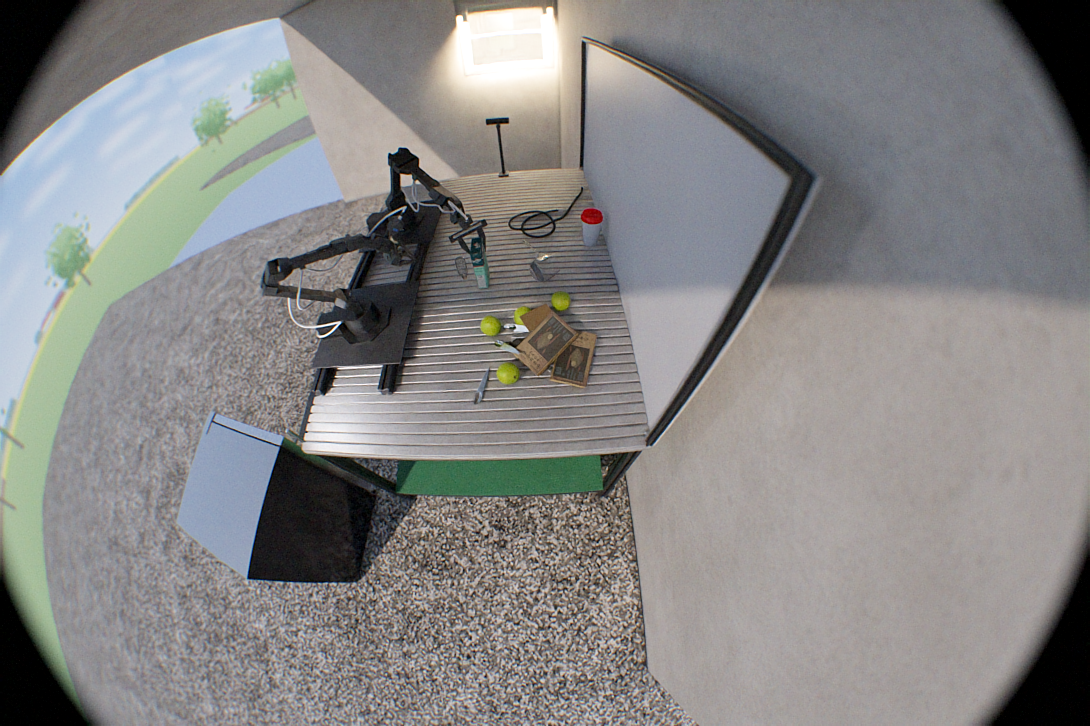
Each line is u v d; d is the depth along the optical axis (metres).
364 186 3.455
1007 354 0.084
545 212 1.490
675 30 0.540
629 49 0.858
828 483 0.351
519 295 1.229
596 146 1.324
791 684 0.283
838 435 0.340
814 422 0.395
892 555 0.200
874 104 0.175
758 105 0.390
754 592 0.493
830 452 0.354
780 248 0.314
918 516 0.178
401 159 1.090
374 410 0.988
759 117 0.401
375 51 2.127
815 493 0.377
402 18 1.894
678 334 0.683
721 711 0.454
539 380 1.027
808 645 0.291
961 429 0.140
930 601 0.114
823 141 0.285
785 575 0.410
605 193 1.274
